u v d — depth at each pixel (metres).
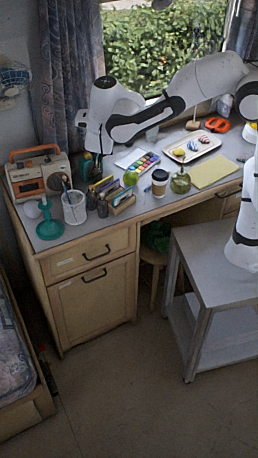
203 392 1.722
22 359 1.363
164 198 1.458
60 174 1.397
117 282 1.645
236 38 1.597
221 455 1.542
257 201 1.150
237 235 1.347
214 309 1.306
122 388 1.735
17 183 1.364
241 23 1.546
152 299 1.959
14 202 1.420
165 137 1.761
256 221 1.266
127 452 1.550
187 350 1.709
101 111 1.182
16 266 1.964
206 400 1.697
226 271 1.394
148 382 1.755
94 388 1.735
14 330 1.454
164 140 1.743
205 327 1.401
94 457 1.537
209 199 1.717
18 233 1.559
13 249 1.878
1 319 1.466
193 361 1.578
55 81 1.348
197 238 1.511
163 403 1.688
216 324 1.689
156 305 2.050
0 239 1.793
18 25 1.245
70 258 1.388
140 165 1.593
